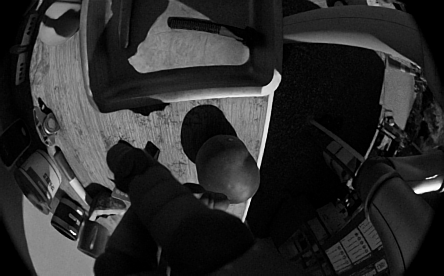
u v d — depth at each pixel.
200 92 0.114
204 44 0.121
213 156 0.130
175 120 0.158
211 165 0.131
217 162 0.129
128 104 0.106
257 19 0.108
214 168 0.130
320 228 2.209
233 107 0.163
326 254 0.901
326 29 0.294
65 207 0.162
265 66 0.123
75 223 0.165
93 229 0.200
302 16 0.364
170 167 0.190
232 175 0.128
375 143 1.777
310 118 1.297
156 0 0.086
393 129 1.555
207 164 0.133
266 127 0.185
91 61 0.081
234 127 0.177
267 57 0.116
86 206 0.207
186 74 0.132
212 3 0.099
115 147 0.054
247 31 0.106
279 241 1.932
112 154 0.051
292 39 0.516
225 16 0.108
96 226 0.230
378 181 0.096
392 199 0.056
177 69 0.129
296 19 0.400
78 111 0.122
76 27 0.063
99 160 0.162
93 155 0.156
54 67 0.081
